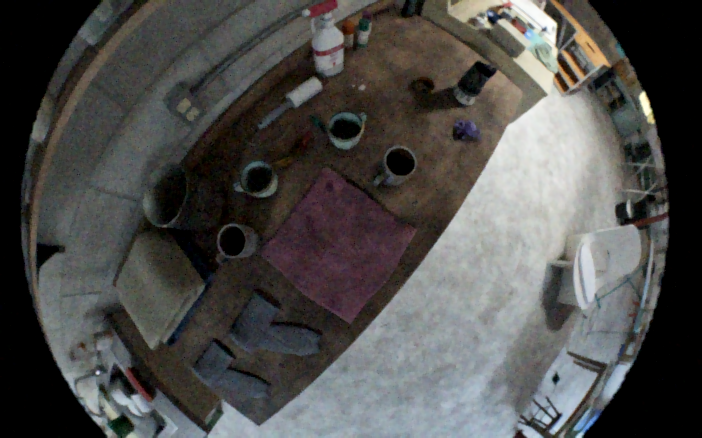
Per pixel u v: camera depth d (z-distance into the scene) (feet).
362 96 2.022
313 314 1.754
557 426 3.450
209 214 1.657
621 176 5.181
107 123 0.821
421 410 4.088
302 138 1.952
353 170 1.918
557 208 4.826
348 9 1.902
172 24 0.761
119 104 0.836
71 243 0.855
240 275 1.785
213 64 1.318
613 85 4.365
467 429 3.925
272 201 1.873
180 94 1.136
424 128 1.986
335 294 1.764
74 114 0.505
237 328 1.659
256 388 1.610
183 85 1.222
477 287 4.531
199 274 1.635
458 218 4.737
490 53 2.197
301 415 4.050
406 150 1.676
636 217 3.841
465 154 1.960
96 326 1.382
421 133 1.978
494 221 4.741
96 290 1.312
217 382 1.604
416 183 1.911
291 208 1.867
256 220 1.850
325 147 1.943
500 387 4.126
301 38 1.831
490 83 2.105
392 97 2.027
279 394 1.635
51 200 0.534
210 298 1.749
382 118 1.991
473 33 2.110
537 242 4.685
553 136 5.159
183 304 1.432
